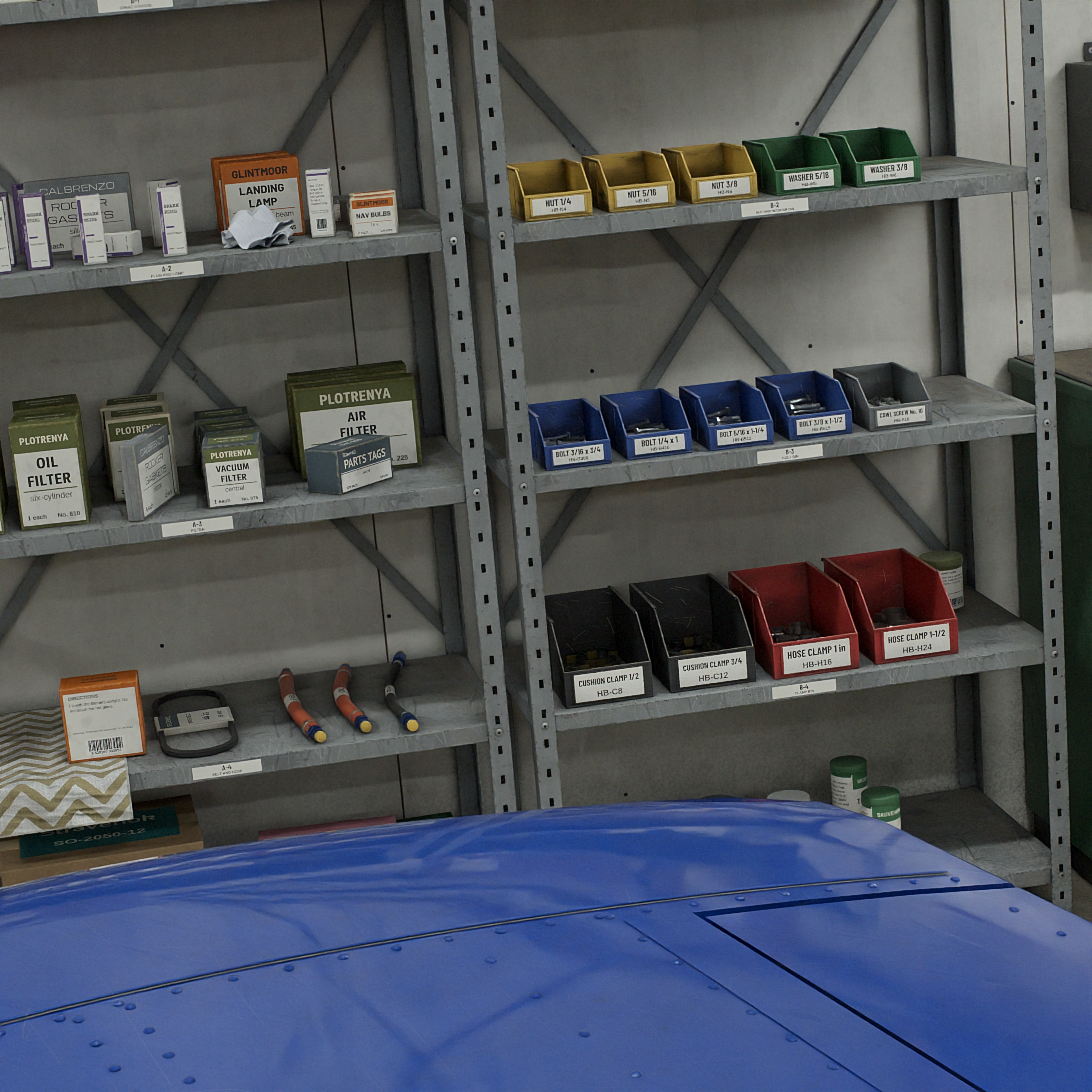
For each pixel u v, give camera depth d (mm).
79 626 4145
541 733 3861
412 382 3893
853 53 4175
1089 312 4377
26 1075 1177
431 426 4172
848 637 3952
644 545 4310
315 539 4191
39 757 3867
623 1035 1224
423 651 4274
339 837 1490
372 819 4126
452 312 3684
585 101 4115
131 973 1282
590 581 4305
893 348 4319
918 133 4240
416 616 4258
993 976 1335
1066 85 4267
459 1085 1163
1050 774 4052
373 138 4060
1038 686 4422
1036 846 4196
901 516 4393
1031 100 3787
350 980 1275
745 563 4354
